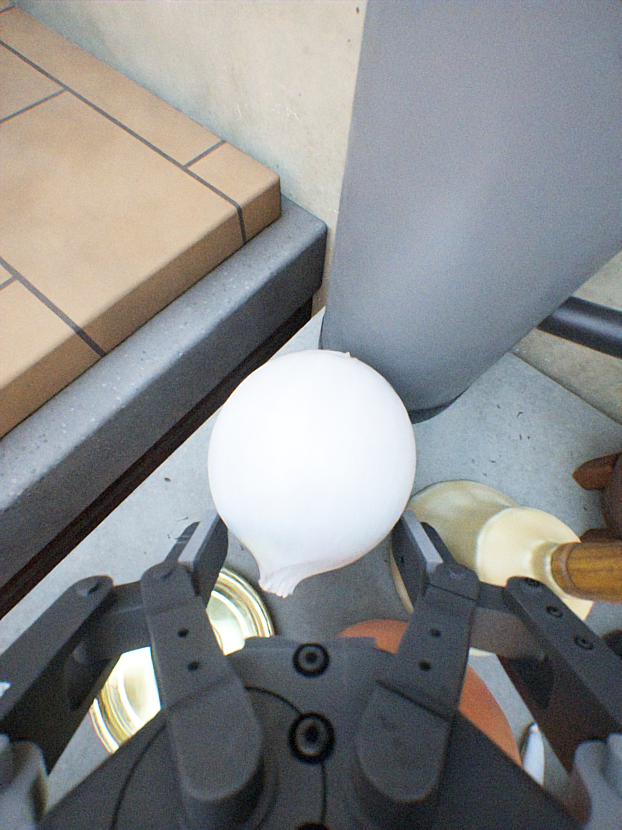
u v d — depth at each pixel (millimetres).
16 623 155
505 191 69
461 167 69
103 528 171
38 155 217
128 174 215
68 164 215
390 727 53
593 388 211
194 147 227
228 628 157
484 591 100
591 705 67
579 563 97
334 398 110
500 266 84
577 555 99
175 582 96
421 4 57
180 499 177
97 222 200
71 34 293
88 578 97
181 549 120
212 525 128
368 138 83
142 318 206
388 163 80
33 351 169
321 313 223
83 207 204
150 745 58
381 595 166
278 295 258
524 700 87
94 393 195
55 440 184
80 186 209
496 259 83
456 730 61
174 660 67
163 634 73
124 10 236
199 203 209
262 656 75
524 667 92
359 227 102
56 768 138
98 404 193
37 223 198
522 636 92
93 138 225
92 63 253
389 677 64
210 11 197
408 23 61
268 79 204
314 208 255
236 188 216
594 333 114
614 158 60
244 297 226
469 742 59
